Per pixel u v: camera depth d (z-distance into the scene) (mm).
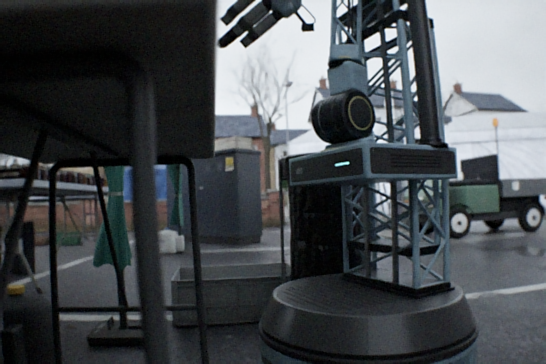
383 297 995
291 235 1577
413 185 986
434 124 935
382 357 814
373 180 920
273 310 1033
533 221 4866
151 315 325
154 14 274
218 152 5425
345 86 1080
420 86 949
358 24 1065
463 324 883
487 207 4805
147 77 337
